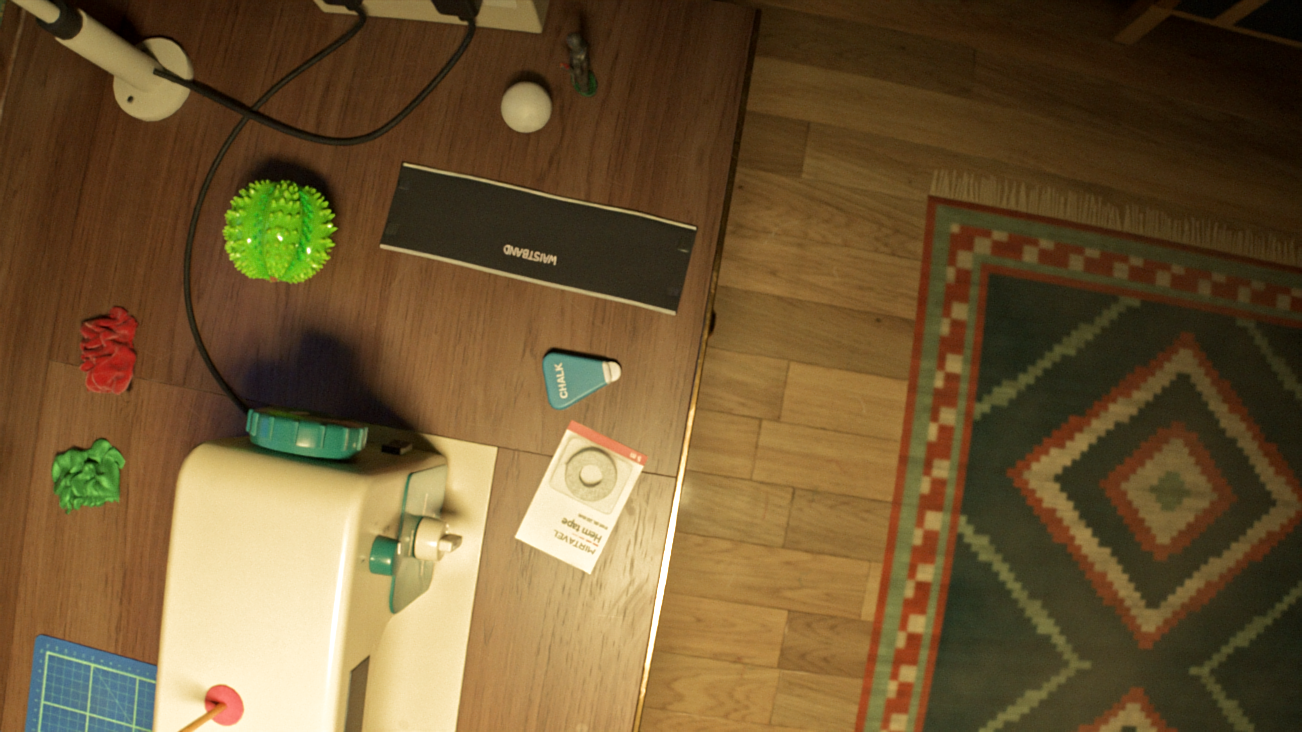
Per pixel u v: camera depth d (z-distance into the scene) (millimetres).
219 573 460
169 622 459
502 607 663
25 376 640
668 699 1404
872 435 1416
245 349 669
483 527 665
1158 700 1398
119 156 673
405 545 561
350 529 463
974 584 1404
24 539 664
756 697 1404
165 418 667
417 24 676
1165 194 1429
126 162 673
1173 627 1402
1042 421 1412
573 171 673
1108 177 1429
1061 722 1397
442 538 590
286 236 589
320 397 667
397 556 500
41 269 639
